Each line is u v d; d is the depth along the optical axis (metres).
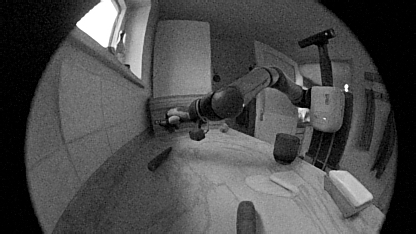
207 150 0.394
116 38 0.222
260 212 0.145
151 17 0.305
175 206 0.163
